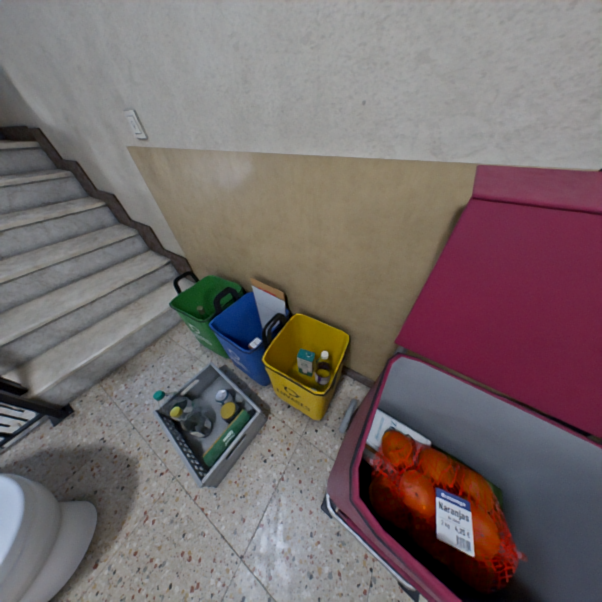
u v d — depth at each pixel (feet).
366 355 2.919
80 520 2.127
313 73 1.260
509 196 0.697
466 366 1.062
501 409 1.049
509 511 1.264
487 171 0.903
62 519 1.927
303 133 1.508
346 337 2.700
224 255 3.312
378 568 2.029
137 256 4.841
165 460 2.720
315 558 2.083
